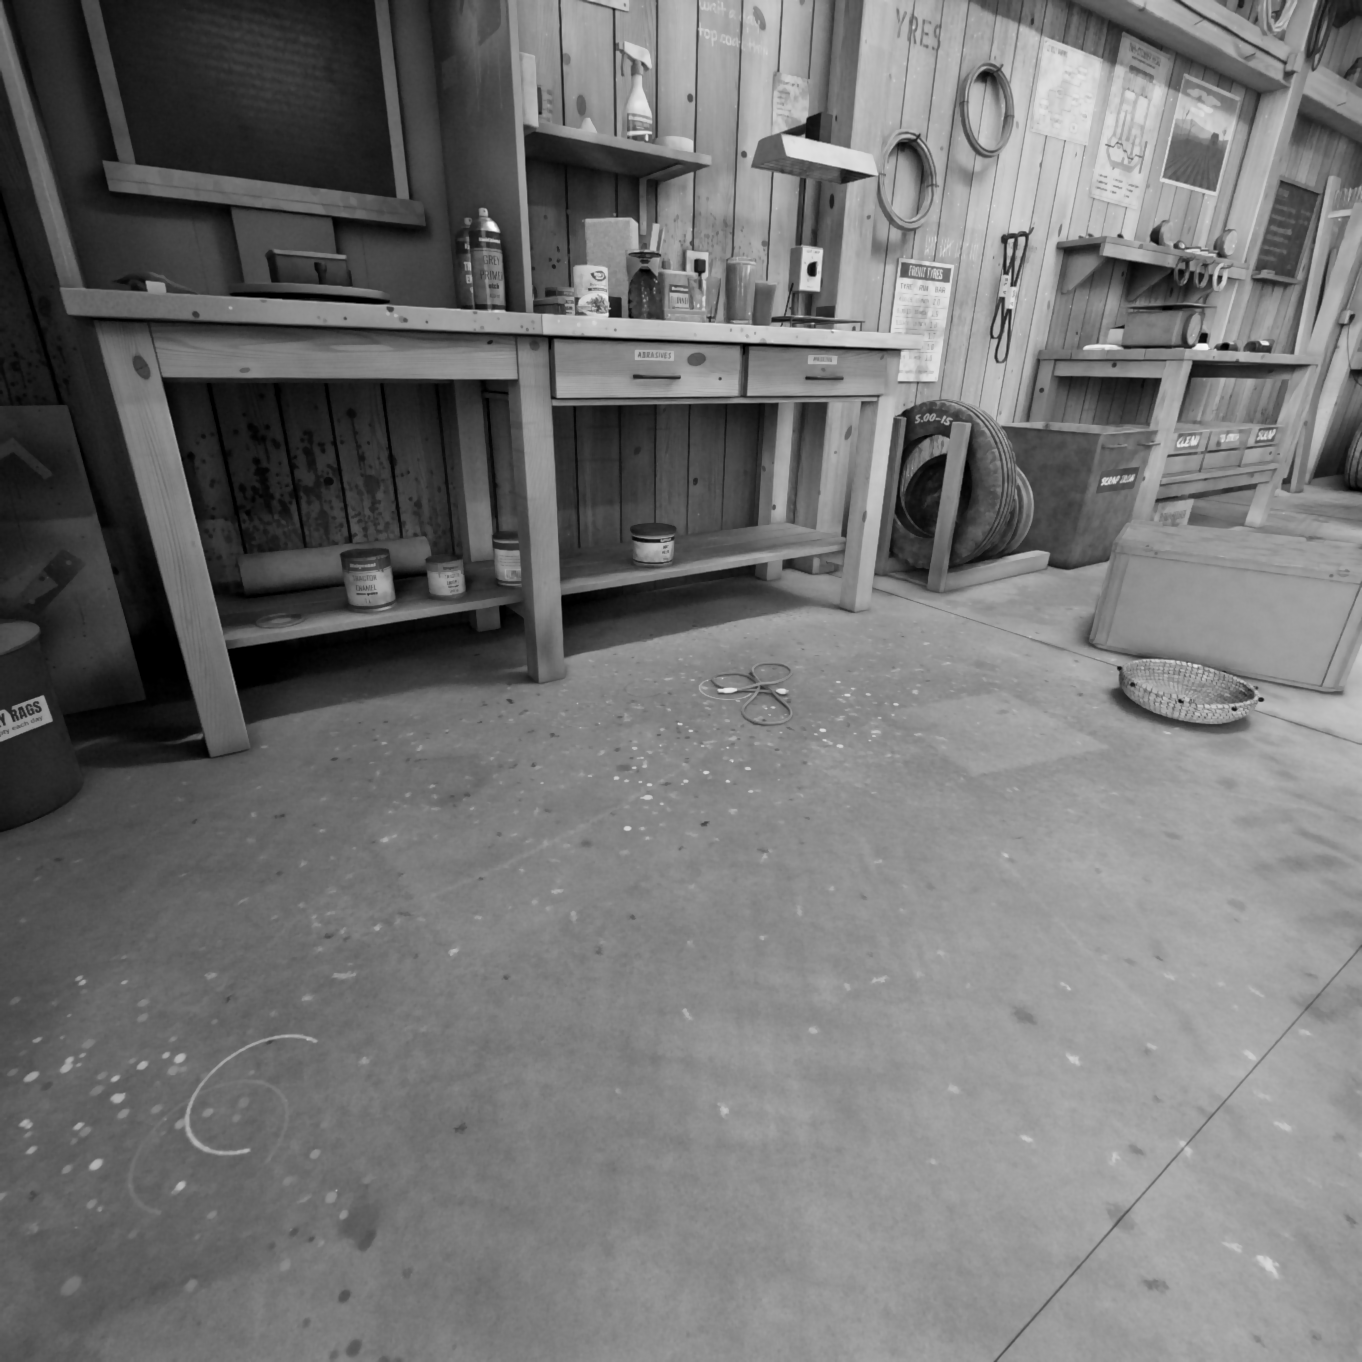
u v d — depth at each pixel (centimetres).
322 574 182.9
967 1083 84.5
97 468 169.3
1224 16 317.5
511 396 164.8
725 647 214.7
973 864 122.1
